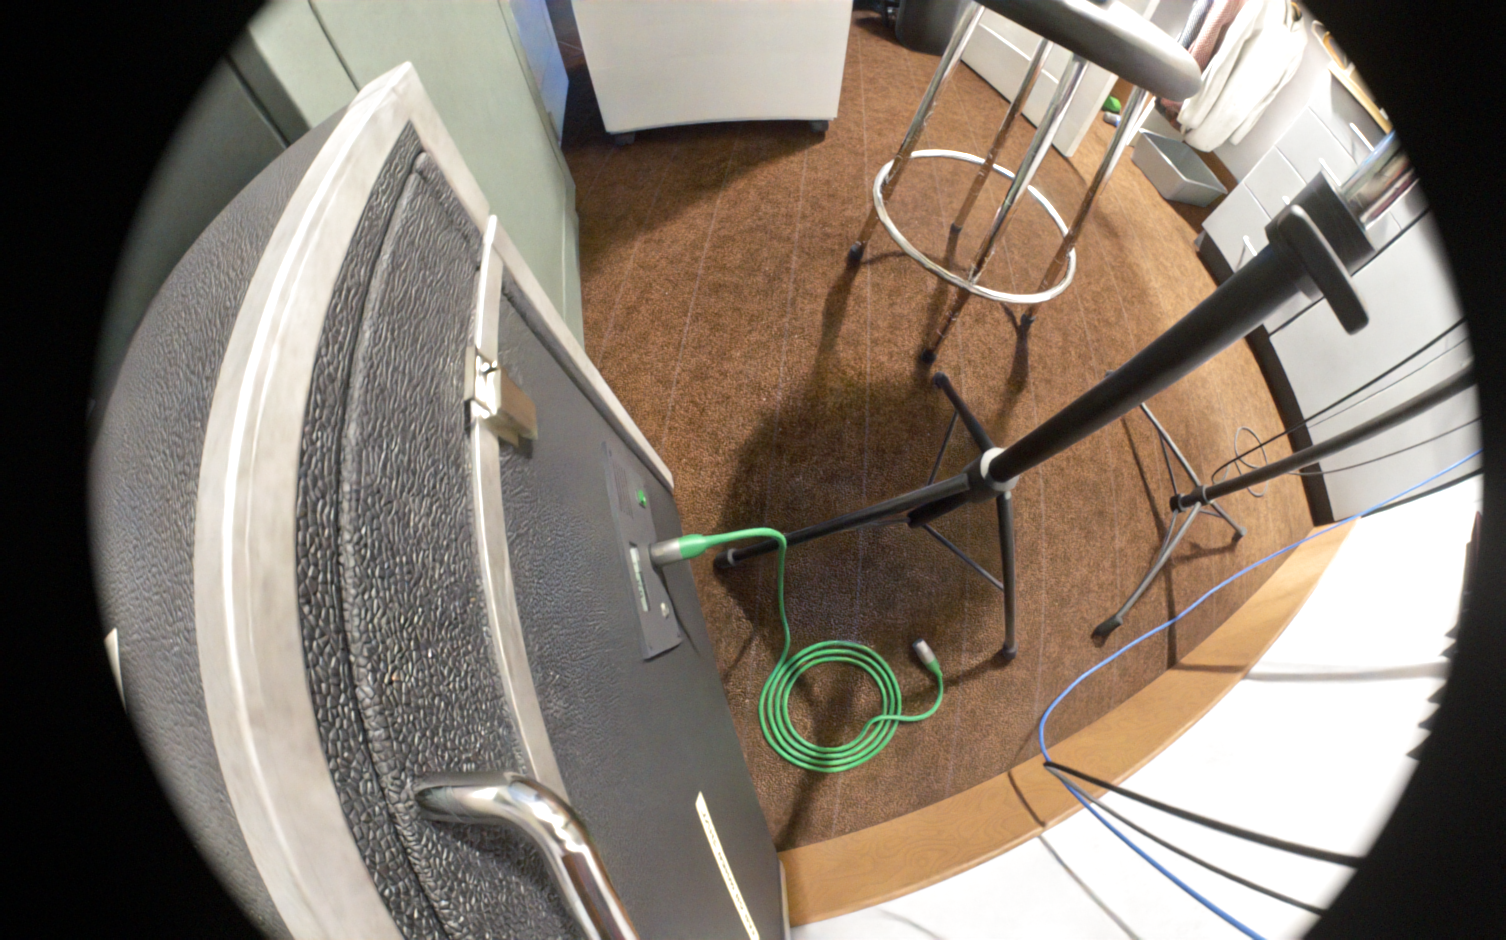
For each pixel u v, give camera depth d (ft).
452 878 0.176
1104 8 0.649
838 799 1.846
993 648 2.079
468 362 0.435
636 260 2.663
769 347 2.501
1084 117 2.798
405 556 0.282
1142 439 2.458
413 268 0.340
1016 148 3.291
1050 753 1.856
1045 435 0.925
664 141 3.060
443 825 0.201
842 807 1.833
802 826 1.798
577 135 3.114
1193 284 2.982
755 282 2.630
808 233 2.767
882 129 3.205
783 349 2.501
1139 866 0.800
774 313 2.568
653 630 0.963
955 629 2.105
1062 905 0.823
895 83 3.520
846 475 2.309
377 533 0.254
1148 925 0.536
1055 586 2.176
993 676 2.037
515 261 0.624
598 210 2.804
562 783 0.386
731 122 3.155
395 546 0.273
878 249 2.752
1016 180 1.380
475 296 0.499
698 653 1.477
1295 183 1.596
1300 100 1.430
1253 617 1.875
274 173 0.215
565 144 3.075
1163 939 0.450
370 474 0.259
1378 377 0.745
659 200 2.834
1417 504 1.032
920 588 2.160
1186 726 1.375
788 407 2.402
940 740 1.941
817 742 1.932
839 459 2.331
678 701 1.013
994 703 1.996
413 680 0.245
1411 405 0.528
